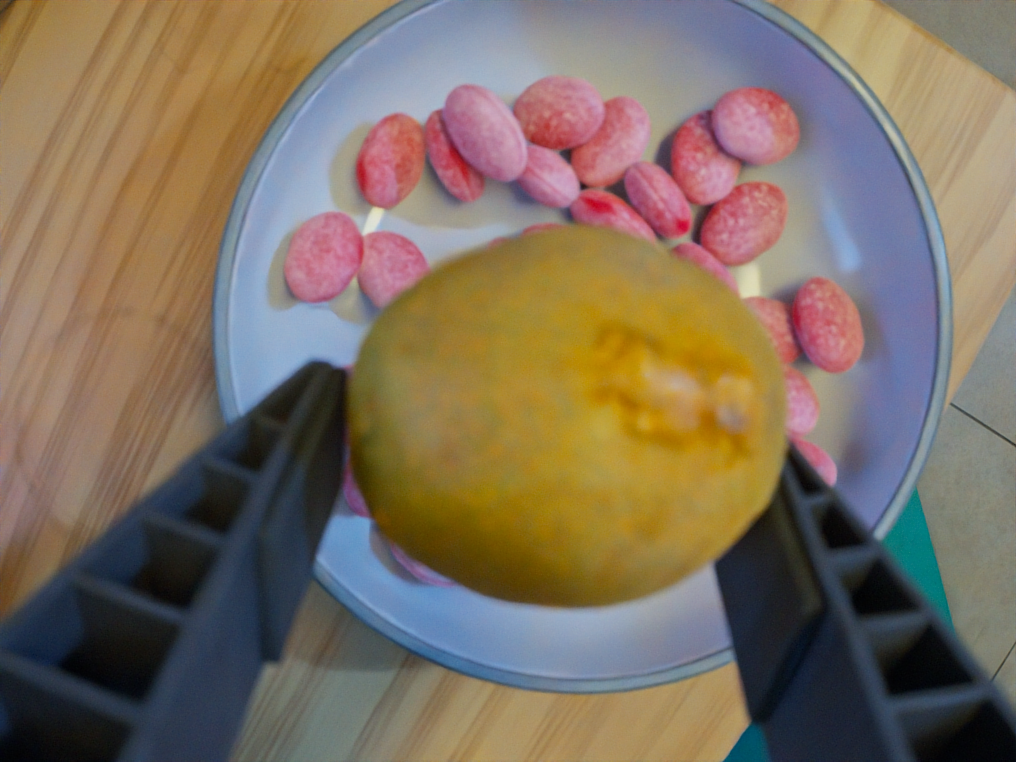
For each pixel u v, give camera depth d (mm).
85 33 213
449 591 204
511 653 191
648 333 69
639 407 65
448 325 71
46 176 217
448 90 199
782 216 193
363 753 229
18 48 214
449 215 207
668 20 185
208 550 68
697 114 192
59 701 52
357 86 185
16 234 219
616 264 72
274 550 72
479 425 68
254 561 72
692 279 74
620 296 70
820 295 188
